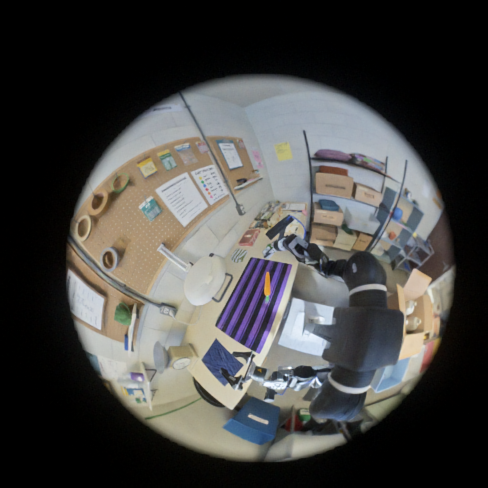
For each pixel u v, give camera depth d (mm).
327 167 496
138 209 149
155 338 269
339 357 85
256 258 643
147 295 274
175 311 406
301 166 785
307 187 1033
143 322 224
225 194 586
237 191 681
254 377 175
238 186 604
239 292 536
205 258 294
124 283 148
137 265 219
